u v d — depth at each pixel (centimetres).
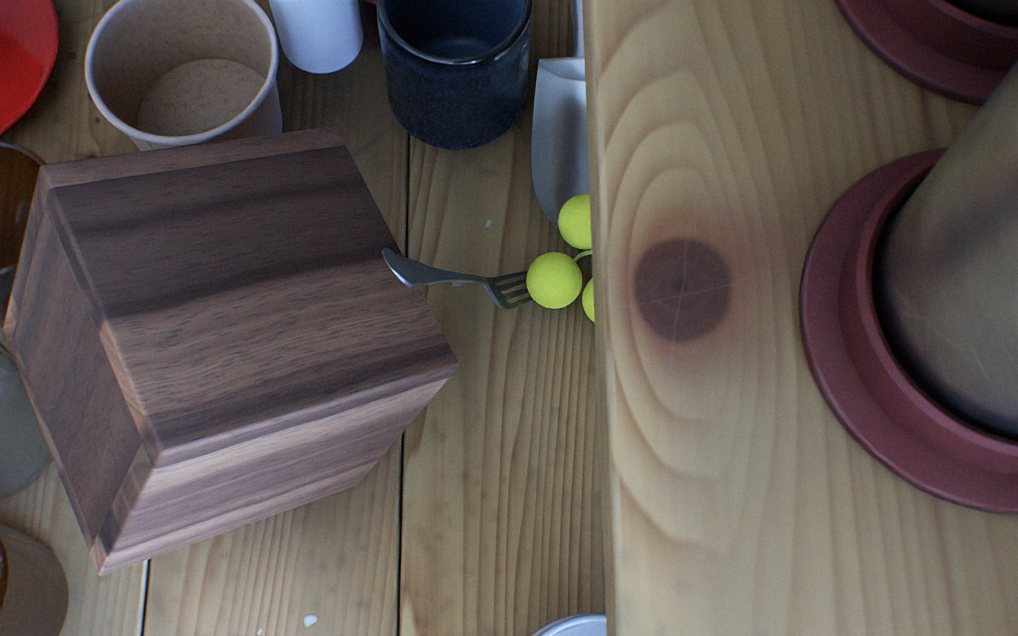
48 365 50.2
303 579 57.5
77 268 44.4
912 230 22.1
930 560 23.7
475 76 57.9
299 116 66.4
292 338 46.4
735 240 26.1
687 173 26.6
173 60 65.8
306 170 51.2
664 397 24.8
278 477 51.0
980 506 23.8
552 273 60.0
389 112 66.7
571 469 59.8
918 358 22.8
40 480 58.8
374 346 48.0
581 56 65.4
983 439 22.7
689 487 24.1
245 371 44.7
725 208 26.4
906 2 26.9
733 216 26.3
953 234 20.1
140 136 57.7
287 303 47.2
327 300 48.1
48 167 45.4
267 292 47.0
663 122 27.1
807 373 25.1
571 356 61.9
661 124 27.1
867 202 26.0
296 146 51.6
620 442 24.4
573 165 65.5
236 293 46.3
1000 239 18.7
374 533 58.3
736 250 26.0
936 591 23.5
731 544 23.7
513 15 62.4
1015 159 17.8
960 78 27.2
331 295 48.3
